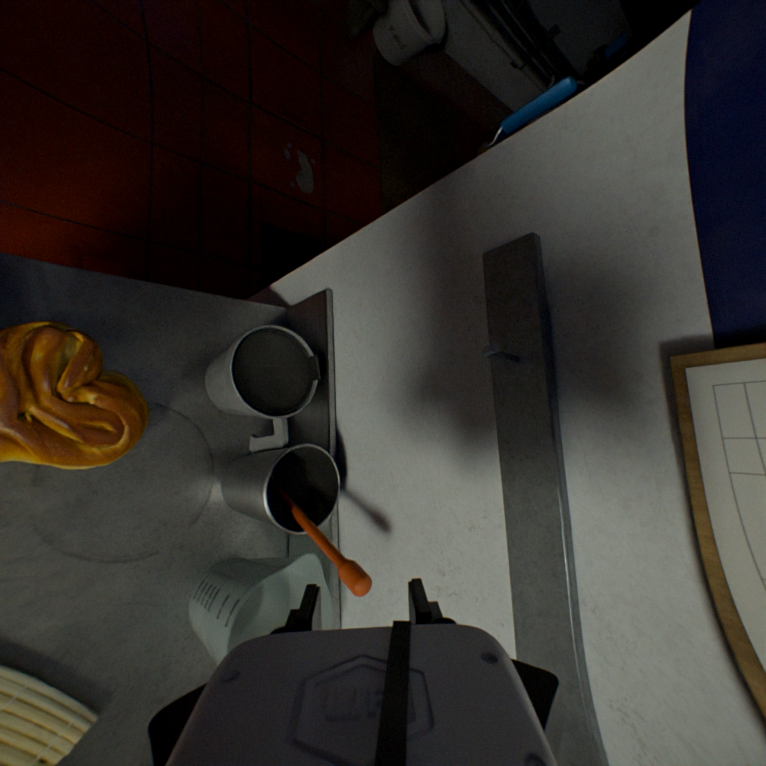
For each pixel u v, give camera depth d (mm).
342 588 509
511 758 106
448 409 409
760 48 268
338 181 1901
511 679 131
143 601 459
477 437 382
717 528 236
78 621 425
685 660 265
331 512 474
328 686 128
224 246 1496
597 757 287
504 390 349
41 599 412
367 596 475
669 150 287
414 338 449
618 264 305
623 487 292
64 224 1191
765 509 225
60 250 1175
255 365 491
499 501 362
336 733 111
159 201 1369
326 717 116
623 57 2712
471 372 392
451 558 395
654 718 277
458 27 2515
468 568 380
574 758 296
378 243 504
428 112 2441
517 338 344
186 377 522
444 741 107
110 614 440
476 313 393
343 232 1877
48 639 414
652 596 276
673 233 281
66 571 423
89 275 469
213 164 1512
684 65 289
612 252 309
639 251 295
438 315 427
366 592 371
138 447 476
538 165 357
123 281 490
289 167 1732
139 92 1382
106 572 441
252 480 457
